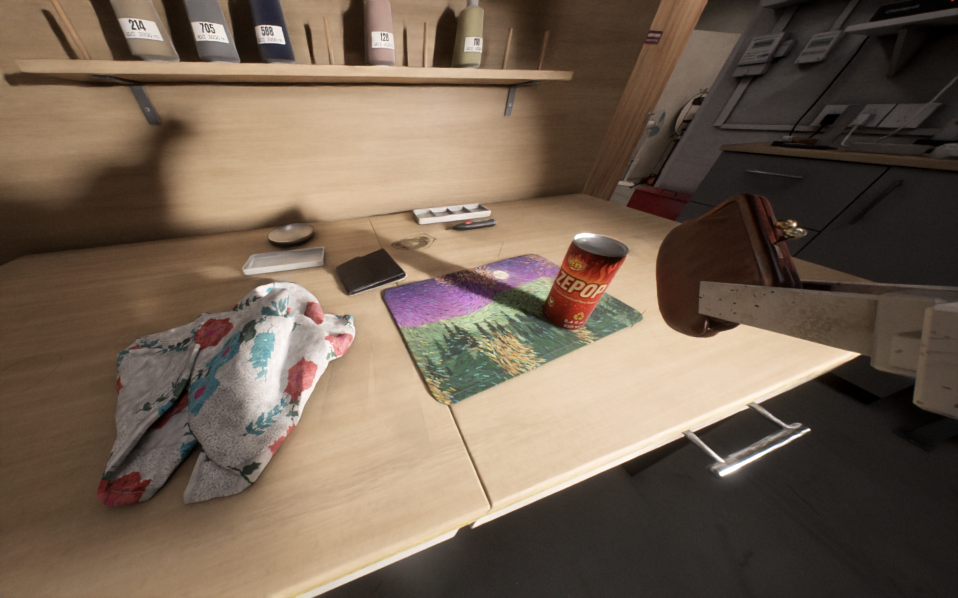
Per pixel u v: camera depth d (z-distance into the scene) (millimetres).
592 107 701
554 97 656
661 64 2284
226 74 393
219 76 405
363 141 591
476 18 456
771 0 1153
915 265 819
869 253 890
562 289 295
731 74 1368
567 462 198
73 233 538
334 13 458
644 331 313
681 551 655
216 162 537
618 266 254
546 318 329
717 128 1450
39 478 195
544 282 403
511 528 699
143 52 368
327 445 211
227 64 386
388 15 426
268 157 557
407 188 687
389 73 448
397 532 166
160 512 177
